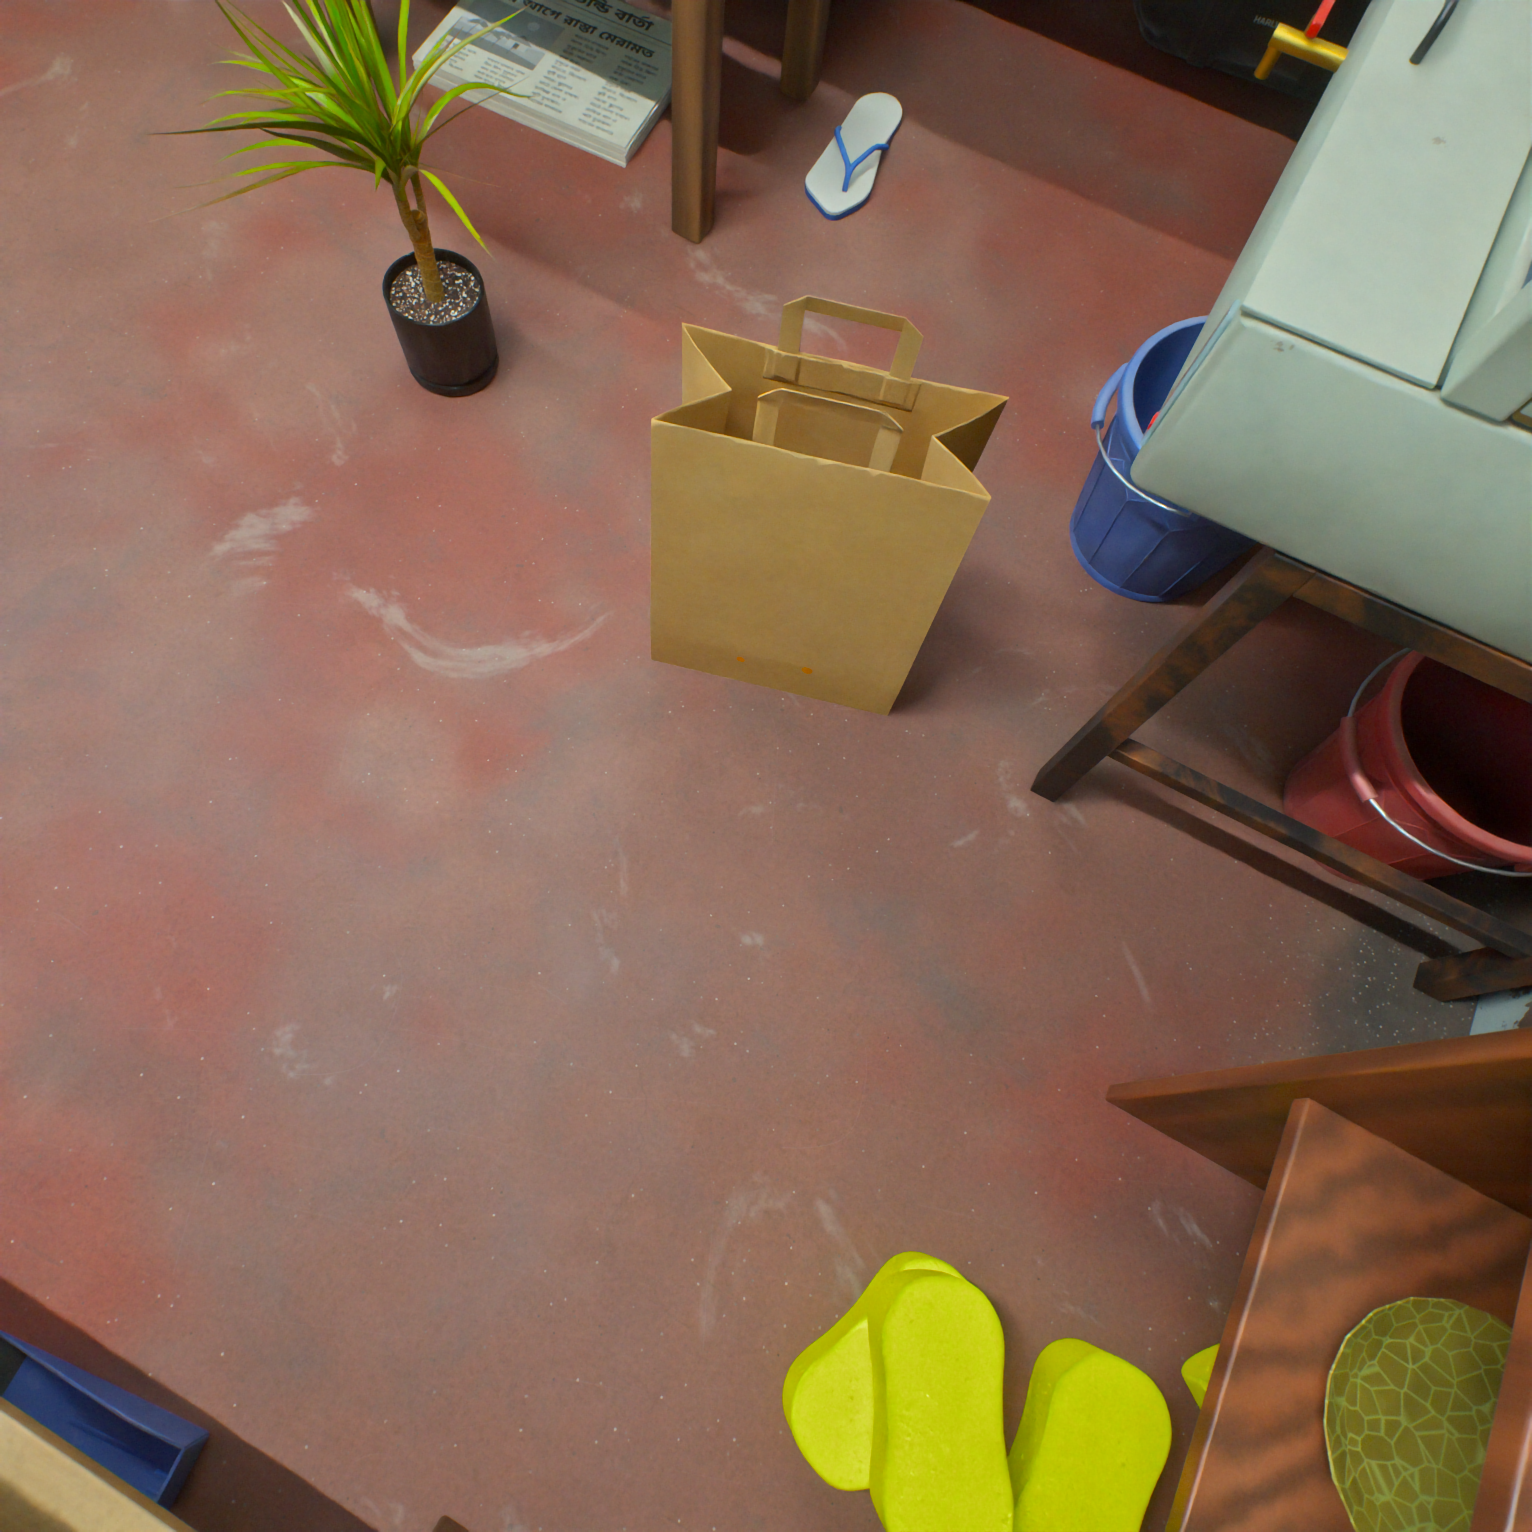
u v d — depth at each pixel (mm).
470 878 1091
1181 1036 1080
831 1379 891
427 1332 939
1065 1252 997
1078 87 1598
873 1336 881
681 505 930
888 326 826
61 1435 894
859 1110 1031
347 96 953
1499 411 559
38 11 1509
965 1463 823
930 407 905
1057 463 1342
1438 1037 1098
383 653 1181
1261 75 886
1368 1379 686
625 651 1202
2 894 1057
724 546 966
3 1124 981
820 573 970
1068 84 1600
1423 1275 714
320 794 1115
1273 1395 682
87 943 1044
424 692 1167
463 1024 1037
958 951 1096
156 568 1202
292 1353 928
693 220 1407
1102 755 1030
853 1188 1004
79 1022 1017
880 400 912
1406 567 668
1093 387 1391
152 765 1115
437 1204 977
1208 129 1581
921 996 1076
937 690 1210
